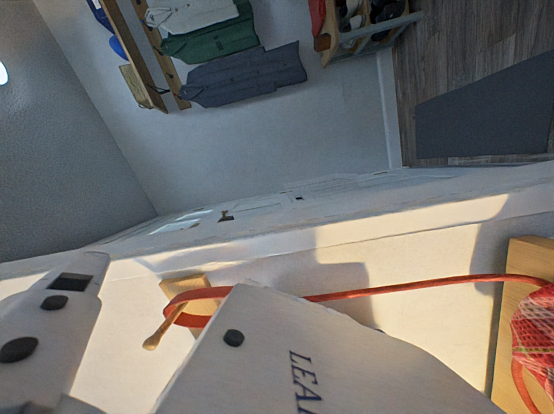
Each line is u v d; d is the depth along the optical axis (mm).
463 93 1027
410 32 1217
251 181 1836
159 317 389
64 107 1387
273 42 1435
